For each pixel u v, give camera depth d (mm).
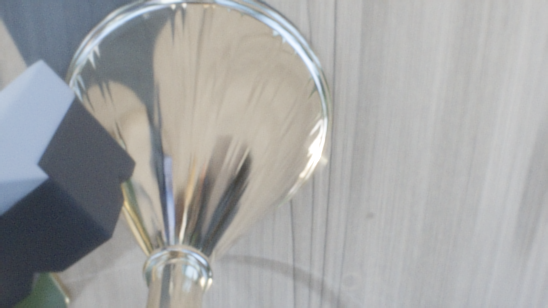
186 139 131
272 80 147
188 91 137
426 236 186
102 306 195
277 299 195
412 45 160
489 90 166
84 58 155
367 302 196
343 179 177
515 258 190
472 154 174
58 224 65
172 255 116
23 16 154
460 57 161
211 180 128
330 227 183
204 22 147
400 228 184
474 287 195
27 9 153
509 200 181
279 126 145
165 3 150
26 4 153
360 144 172
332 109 166
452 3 155
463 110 168
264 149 140
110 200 69
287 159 148
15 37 156
